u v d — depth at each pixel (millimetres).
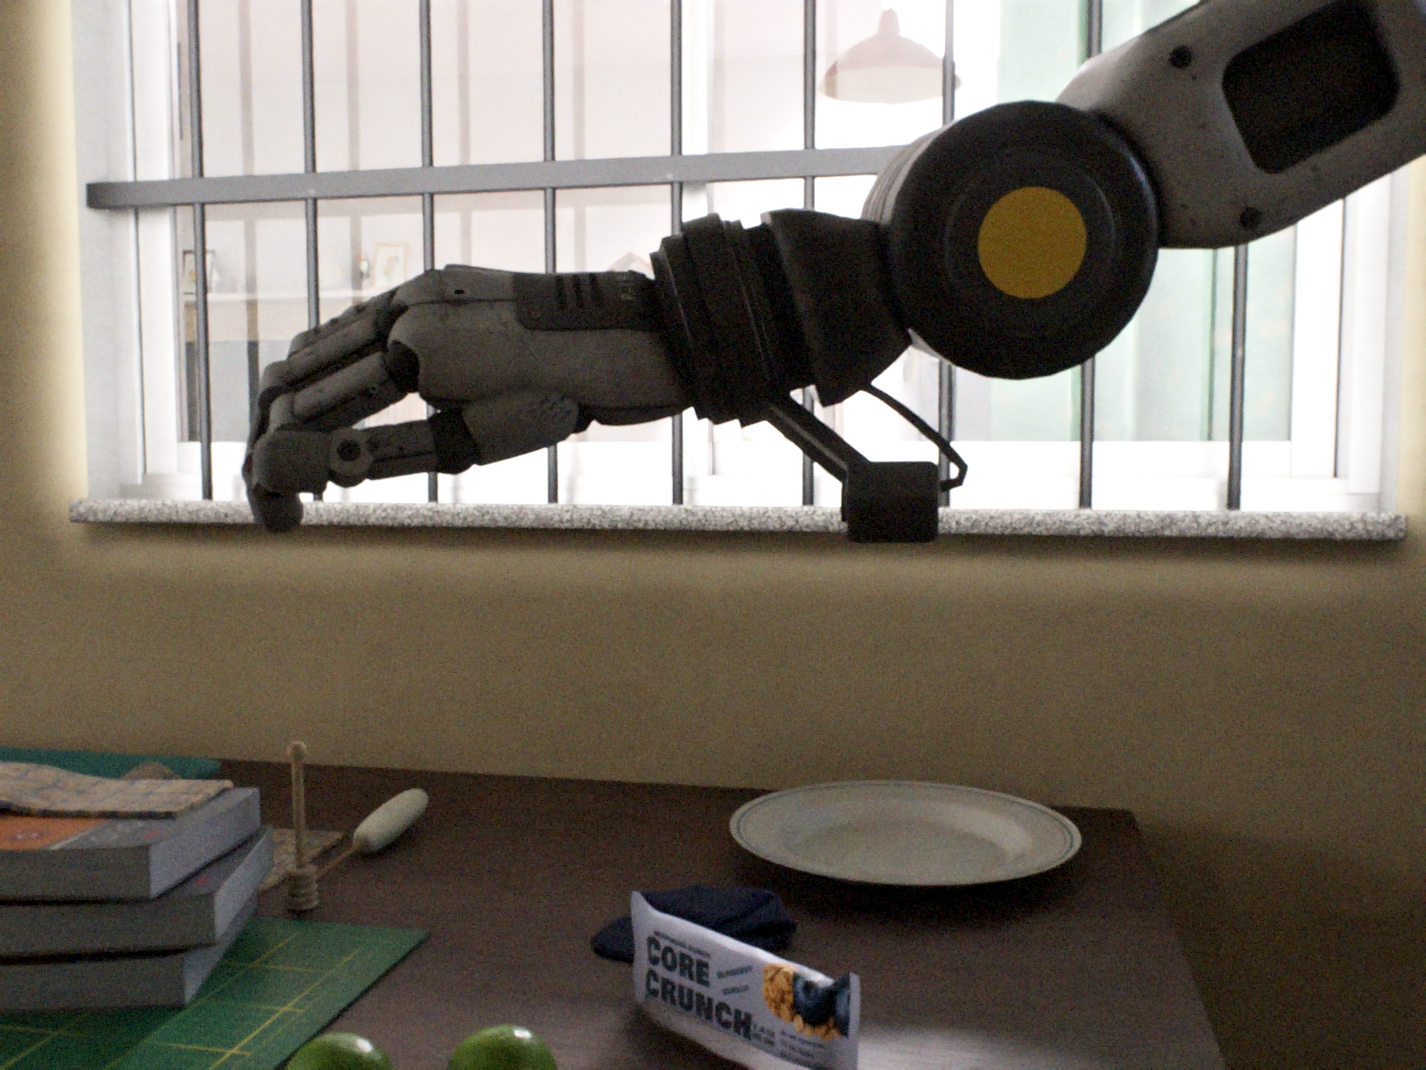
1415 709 1057
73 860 686
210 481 1290
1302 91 368
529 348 371
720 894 850
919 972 755
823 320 372
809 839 990
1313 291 1132
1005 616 1120
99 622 1307
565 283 389
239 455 1323
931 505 348
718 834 1020
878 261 369
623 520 1154
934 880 849
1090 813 1076
